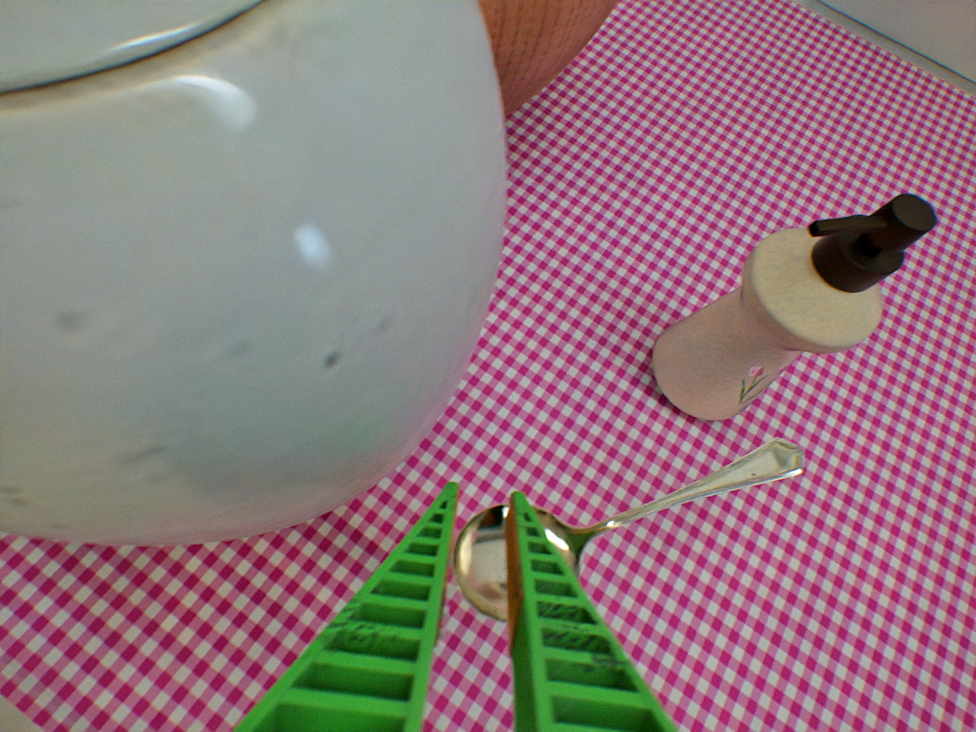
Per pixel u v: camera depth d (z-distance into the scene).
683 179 0.438
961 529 0.352
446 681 0.281
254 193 0.080
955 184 0.476
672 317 0.386
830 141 0.477
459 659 0.286
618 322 0.378
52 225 0.070
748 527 0.334
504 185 0.147
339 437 0.126
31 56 0.066
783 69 0.506
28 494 0.101
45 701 0.258
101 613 0.273
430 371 0.139
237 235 0.081
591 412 0.350
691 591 0.315
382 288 0.105
